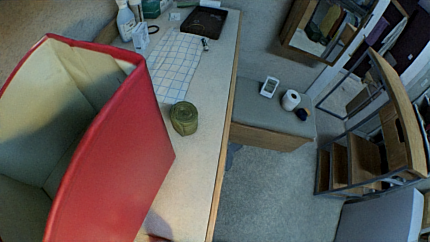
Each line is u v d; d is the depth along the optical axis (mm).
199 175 358
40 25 187
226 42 585
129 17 460
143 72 122
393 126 569
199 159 374
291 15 671
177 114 352
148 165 215
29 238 67
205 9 673
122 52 123
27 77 137
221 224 1069
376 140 1448
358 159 914
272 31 841
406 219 382
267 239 1036
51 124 229
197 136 399
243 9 754
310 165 1362
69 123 285
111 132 111
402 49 1479
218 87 476
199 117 423
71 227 76
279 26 799
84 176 89
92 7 361
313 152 1428
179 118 350
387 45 1282
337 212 1160
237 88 1053
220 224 1068
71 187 76
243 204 1155
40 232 99
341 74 2157
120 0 386
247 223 1089
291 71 1083
